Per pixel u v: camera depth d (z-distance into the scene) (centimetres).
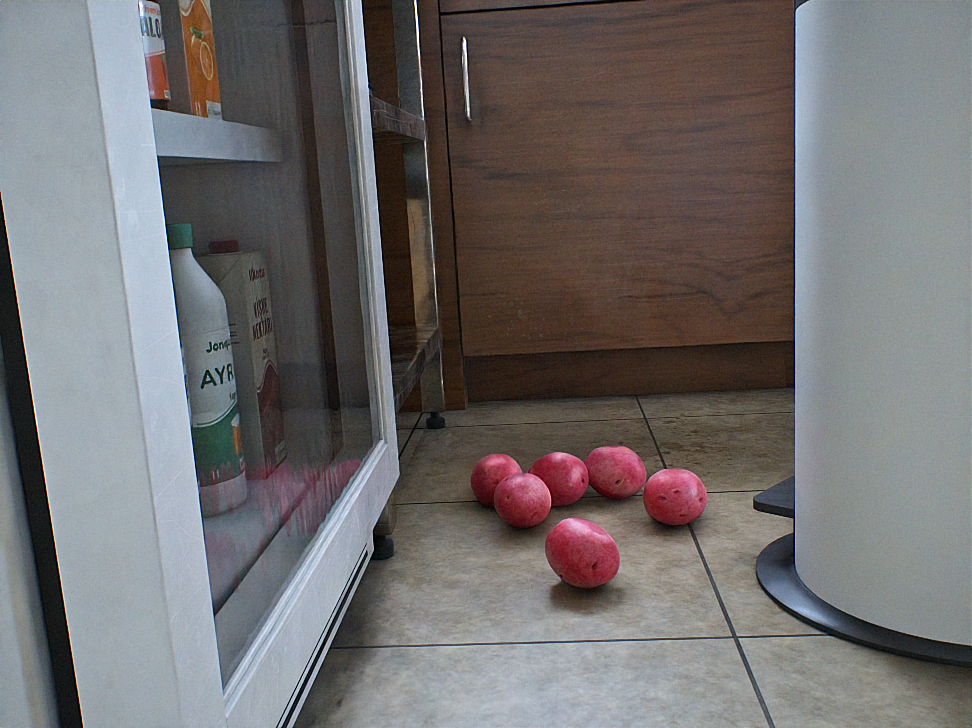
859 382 81.0
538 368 182.9
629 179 168.2
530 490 112.7
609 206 169.3
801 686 77.8
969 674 78.0
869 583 83.3
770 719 73.4
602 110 166.2
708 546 107.6
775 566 98.6
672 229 169.4
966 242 73.2
